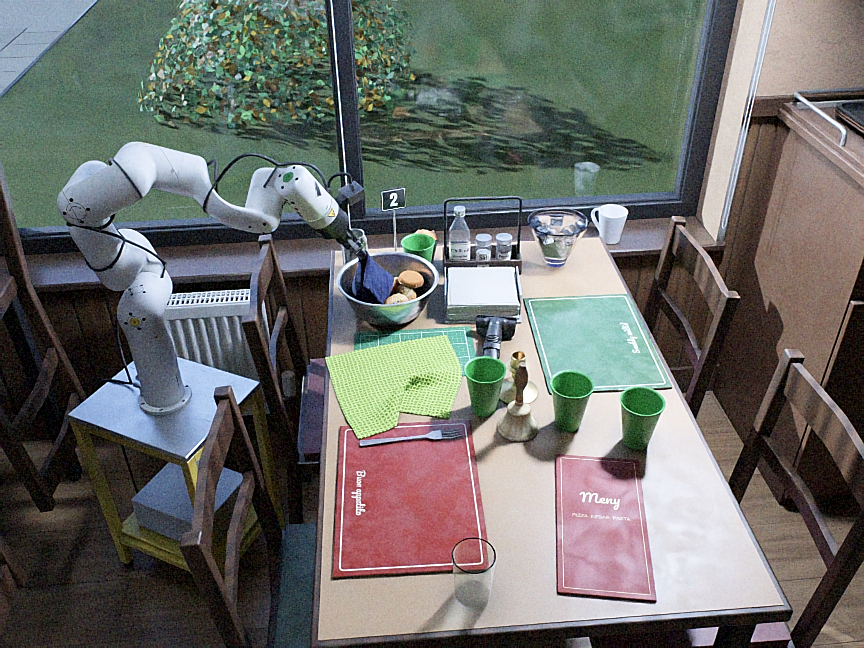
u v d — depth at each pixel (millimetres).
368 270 1822
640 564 1313
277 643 1519
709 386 2795
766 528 2308
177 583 2184
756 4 2119
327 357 1785
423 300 1843
